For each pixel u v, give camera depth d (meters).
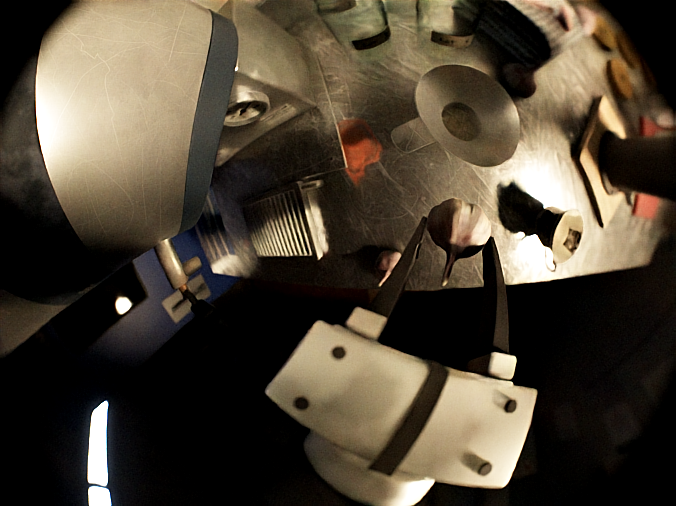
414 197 0.218
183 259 0.538
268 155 0.266
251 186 0.313
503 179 0.140
